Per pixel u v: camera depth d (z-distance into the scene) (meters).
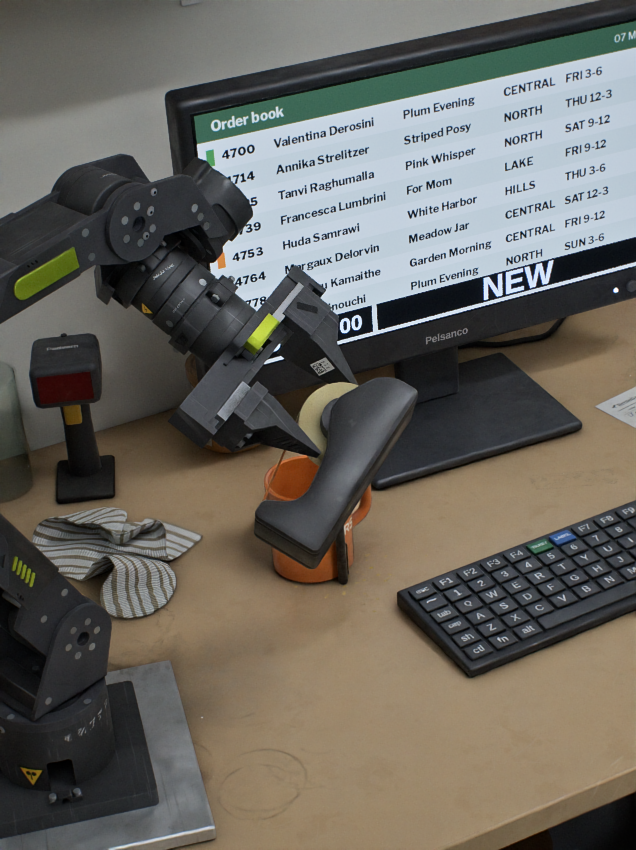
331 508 1.282
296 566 1.627
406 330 1.775
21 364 1.835
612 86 1.739
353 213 1.686
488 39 1.662
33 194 1.756
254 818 1.376
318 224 1.676
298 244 1.677
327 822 1.367
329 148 1.643
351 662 1.534
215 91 1.581
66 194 1.257
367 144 1.658
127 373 1.898
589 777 1.390
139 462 1.844
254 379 1.729
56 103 1.724
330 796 1.392
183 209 1.273
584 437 1.828
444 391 1.884
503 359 1.953
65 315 1.832
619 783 1.395
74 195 1.252
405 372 1.852
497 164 1.727
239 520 1.738
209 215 1.294
